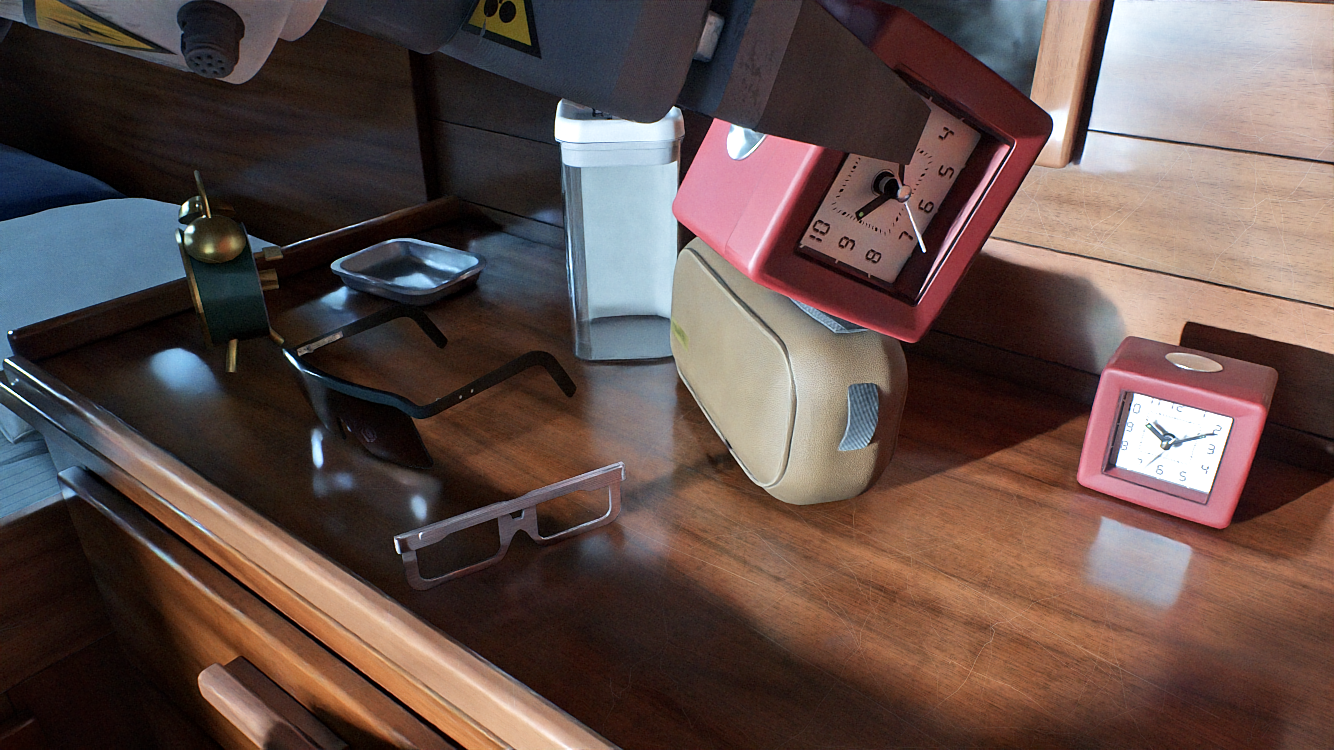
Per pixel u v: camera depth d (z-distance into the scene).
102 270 1.053
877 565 0.551
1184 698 0.462
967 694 0.465
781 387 0.544
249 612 0.616
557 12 0.198
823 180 0.282
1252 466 0.639
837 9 0.280
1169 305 0.656
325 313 0.869
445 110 1.051
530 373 0.763
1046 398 0.722
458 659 0.446
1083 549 0.563
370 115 1.106
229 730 0.730
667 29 0.196
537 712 0.417
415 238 1.045
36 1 0.170
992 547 0.565
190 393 0.737
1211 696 0.463
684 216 0.319
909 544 0.567
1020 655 0.488
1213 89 0.591
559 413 0.707
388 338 0.822
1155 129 0.620
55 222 1.201
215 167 1.385
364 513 0.598
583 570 0.548
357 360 0.785
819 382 0.533
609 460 0.650
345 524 0.588
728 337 0.600
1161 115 0.614
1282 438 0.644
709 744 0.439
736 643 0.496
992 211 0.321
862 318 0.318
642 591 0.532
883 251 0.327
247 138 1.298
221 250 0.705
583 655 0.489
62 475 0.759
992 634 0.501
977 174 0.319
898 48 0.271
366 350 0.802
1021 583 0.536
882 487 0.620
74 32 0.182
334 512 0.599
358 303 0.889
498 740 0.443
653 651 0.491
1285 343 0.621
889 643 0.495
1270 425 0.646
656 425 0.690
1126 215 0.651
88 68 1.518
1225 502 0.566
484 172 1.050
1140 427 0.592
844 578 0.541
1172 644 0.494
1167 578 0.540
